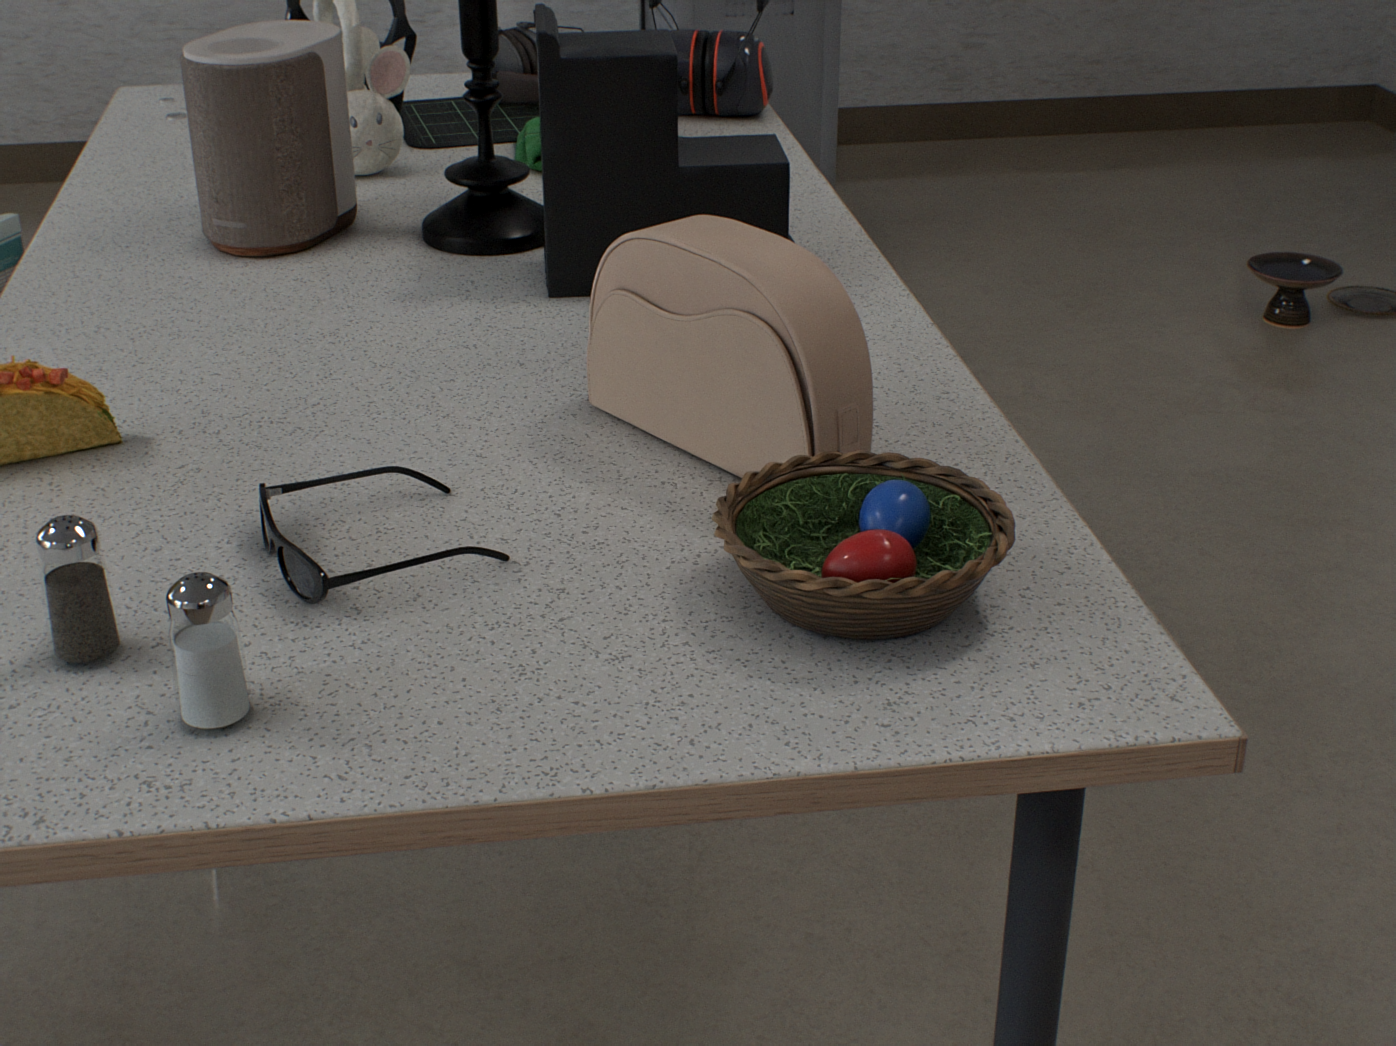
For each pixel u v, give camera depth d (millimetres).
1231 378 3297
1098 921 1947
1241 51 4774
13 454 1267
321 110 1659
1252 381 3284
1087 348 3435
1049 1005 1127
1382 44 4821
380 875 2027
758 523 1113
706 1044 1786
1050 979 1117
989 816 2116
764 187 1540
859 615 1017
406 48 2084
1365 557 2679
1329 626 2500
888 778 939
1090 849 2059
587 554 1147
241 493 1230
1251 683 2371
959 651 1037
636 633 1058
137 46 4373
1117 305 3642
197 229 1752
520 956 1904
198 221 1774
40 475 1258
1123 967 1881
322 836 905
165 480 1249
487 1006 1836
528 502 1214
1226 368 3340
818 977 1871
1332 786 2164
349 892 2001
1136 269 3837
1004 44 4675
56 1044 1793
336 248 1696
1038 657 1031
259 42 1644
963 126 4755
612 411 1330
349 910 1973
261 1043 1792
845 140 4726
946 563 1096
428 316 1532
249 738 963
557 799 916
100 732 970
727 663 1027
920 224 4126
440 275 1626
